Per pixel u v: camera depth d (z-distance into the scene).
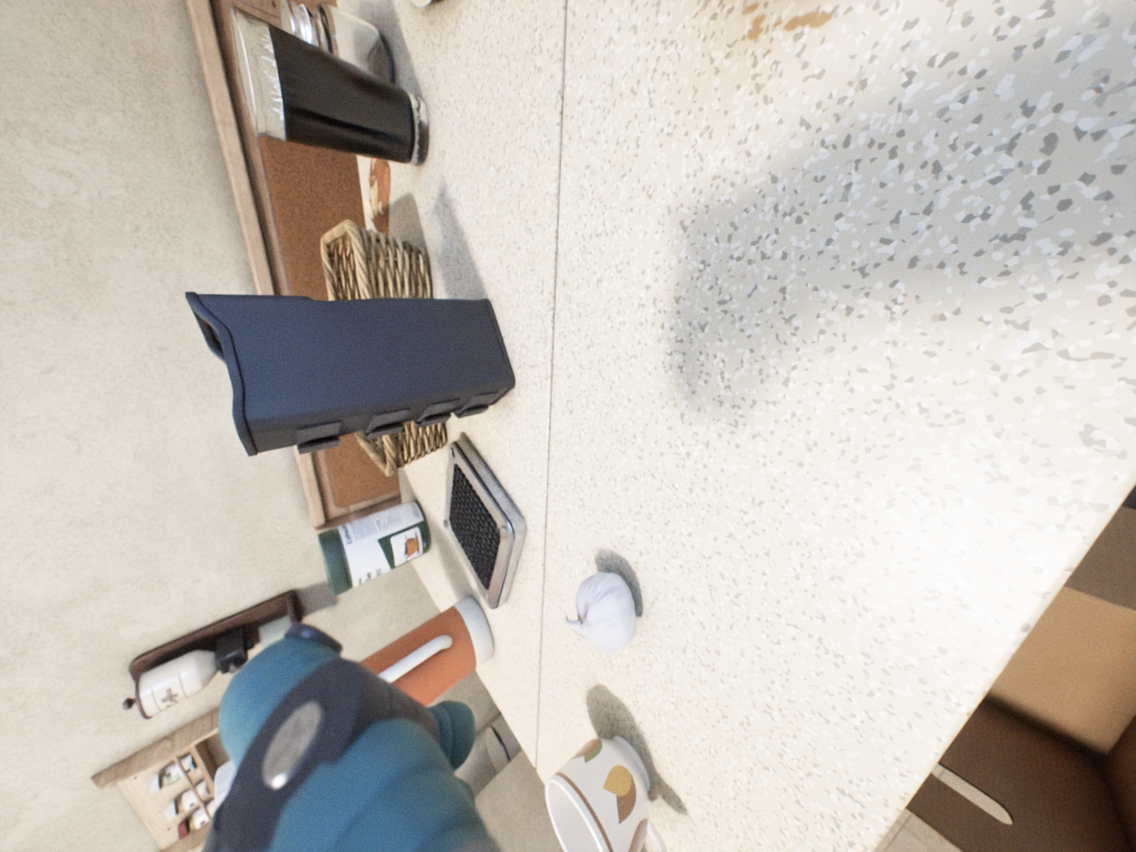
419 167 0.389
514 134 0.263
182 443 0.867
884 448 0.139
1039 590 0.116
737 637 0.205
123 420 0.791
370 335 0.257
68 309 0.700
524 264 0.284
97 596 0.841
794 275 0.150
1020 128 0.102
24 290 0.661
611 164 0.206
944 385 0.123
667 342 0.201
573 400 0.272
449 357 0.291
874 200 0.127
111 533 0.827
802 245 0.146
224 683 1.083
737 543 0.193
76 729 0.882
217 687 1.073
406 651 0.446
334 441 0.255
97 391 0.754
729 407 0.182
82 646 0.847
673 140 0.177
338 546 0.548
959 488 0.125
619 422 0.241
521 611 0.415
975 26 0.104
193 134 0.745
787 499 0.169
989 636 0.127
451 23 0.295
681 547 0.222
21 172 0.626
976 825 0.503
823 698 0.175
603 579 0.253
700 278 0.180
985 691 0.131
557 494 0.313
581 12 0.201
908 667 0.147
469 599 0.524
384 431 0.279
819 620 0.169
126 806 0.999
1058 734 0.603
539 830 1.335
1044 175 0.101
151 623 0.923
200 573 0.965
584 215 0.228
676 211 0.182
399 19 0.359
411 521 0.621
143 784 1.008
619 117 0.196
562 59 0.219
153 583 0.904
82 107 0.649
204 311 0.202
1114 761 0.551
